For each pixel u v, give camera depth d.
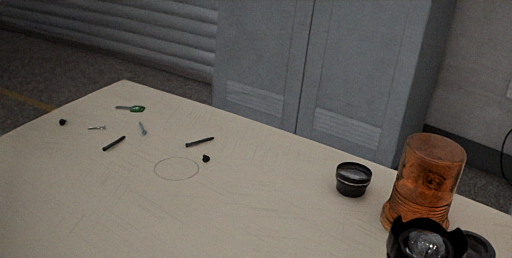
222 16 2.050
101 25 2.855
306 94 2.107
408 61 1.858
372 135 2.095
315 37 1.948
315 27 1.924
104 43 2.911
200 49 2.685
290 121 2.210
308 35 1.955
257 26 2.016
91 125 0.751
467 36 2.149
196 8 2.547
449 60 2.244
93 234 0.560
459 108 2.352
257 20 2.001
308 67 2.034
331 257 0.602
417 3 1.721
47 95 2.397
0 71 2.577
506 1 1.994
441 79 2.310
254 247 0.592
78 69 2.701
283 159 0.755
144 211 0.608
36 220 0.560
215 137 0.776
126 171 0.668
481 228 0.705
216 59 2.181
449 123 2.414
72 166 0.657
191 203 0.636
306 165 0.753
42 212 0.573
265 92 2.180
